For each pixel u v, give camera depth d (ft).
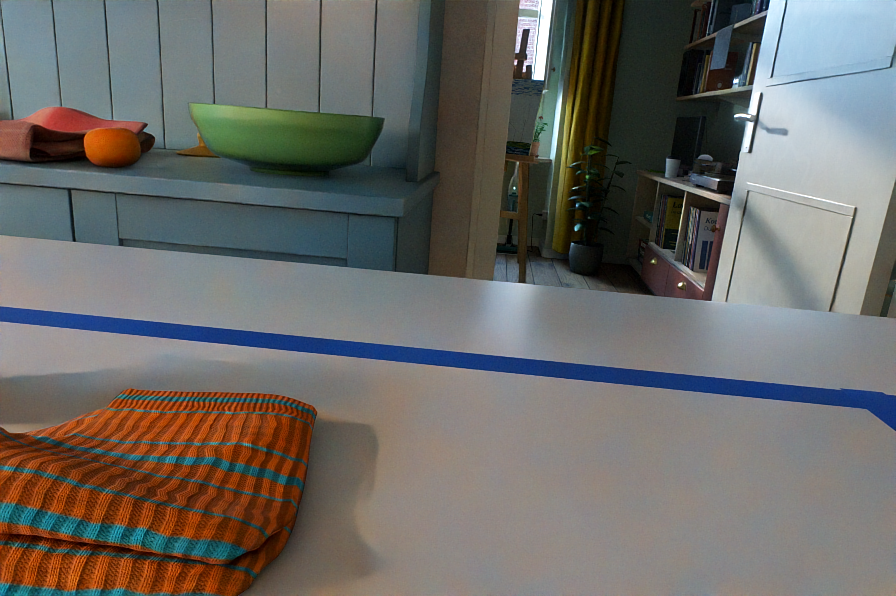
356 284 1.816
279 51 3.519
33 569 0.571
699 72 13.034
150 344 1.251
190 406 0.878
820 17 5.080
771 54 5.953
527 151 12.840
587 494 0.850
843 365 1.451
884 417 1.176
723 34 11.478
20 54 3.622
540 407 1.106
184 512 0.620
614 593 0.670
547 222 15.896
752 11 10.512
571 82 14.640
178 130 3.676
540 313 1.673
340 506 0.782
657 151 15.250
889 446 1.062
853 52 4.549
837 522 0.831
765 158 5.874
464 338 1.431
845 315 1.902
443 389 1.148
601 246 14.290
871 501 0.888
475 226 3.879
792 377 1.349
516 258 15.698
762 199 5.857
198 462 0.743
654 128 15.113
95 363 1.142
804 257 4.982
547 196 16.572
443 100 3.594
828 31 4.932
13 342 1.207
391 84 3.525
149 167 2.666
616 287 13.509
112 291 1.571
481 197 3.828
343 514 0.767
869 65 4.312
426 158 3.217
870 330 1.760
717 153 13.533
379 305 1.630
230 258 2.006
